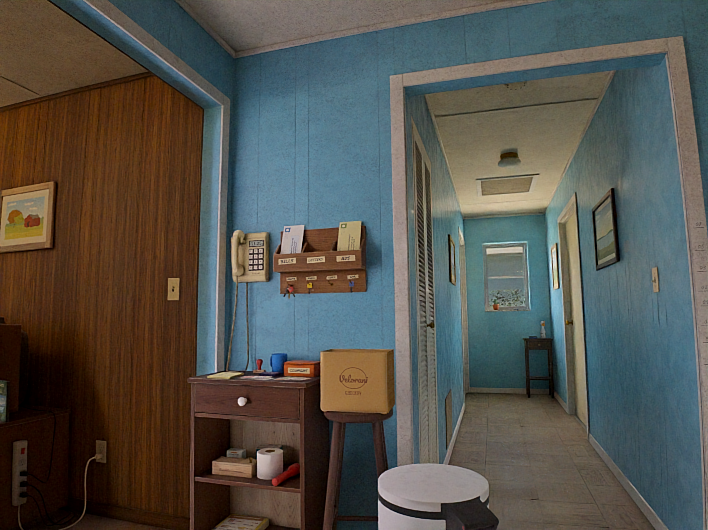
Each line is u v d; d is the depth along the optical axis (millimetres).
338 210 2130
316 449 1862
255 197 2265
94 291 2503
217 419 2055
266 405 1807
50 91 2719
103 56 2372
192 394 1909
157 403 2309
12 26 2075
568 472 2960
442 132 3482
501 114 3164
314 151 2197
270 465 1850
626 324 2584
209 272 2181
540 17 1951
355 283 2058
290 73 2282
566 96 2889
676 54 1765
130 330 2404
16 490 2055
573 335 4678
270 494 2058
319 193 2167
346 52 2204
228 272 2261
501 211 6157
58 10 1984
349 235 2073
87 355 2473
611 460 2956
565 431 4022
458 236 5380
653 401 2158
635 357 2431
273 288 2185
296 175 2212
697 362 1656
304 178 2198
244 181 2293
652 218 2092
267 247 2189
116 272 2470
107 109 2617
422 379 2328
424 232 2542
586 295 3676
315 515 1818
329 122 2191
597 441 3407
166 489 2245
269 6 2022
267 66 2326
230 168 2319
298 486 1768
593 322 3452
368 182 2102
